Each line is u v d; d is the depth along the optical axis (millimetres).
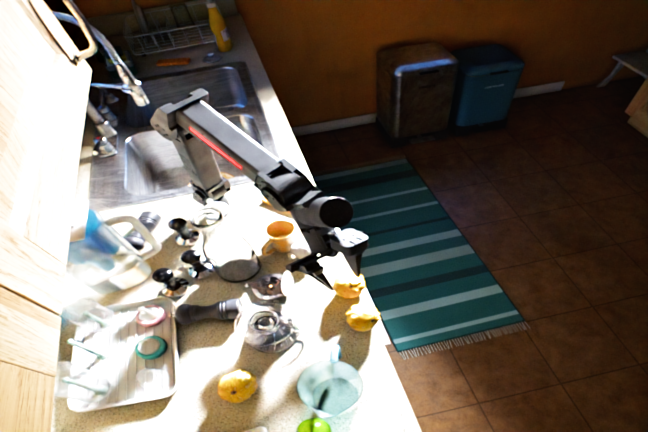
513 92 2330
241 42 1734
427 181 2338
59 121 543
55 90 561
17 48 496
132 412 794
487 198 2225
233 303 881
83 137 1384
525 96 2780
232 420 772
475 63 2185
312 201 713
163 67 1648
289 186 715
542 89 2753
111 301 960
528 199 2199
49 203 455
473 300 1843
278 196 722
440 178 2345
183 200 1155
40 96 531
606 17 2360
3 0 498
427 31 2216
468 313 1805
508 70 2178
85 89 669
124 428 776
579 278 1877
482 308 1815
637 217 2071
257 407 784
